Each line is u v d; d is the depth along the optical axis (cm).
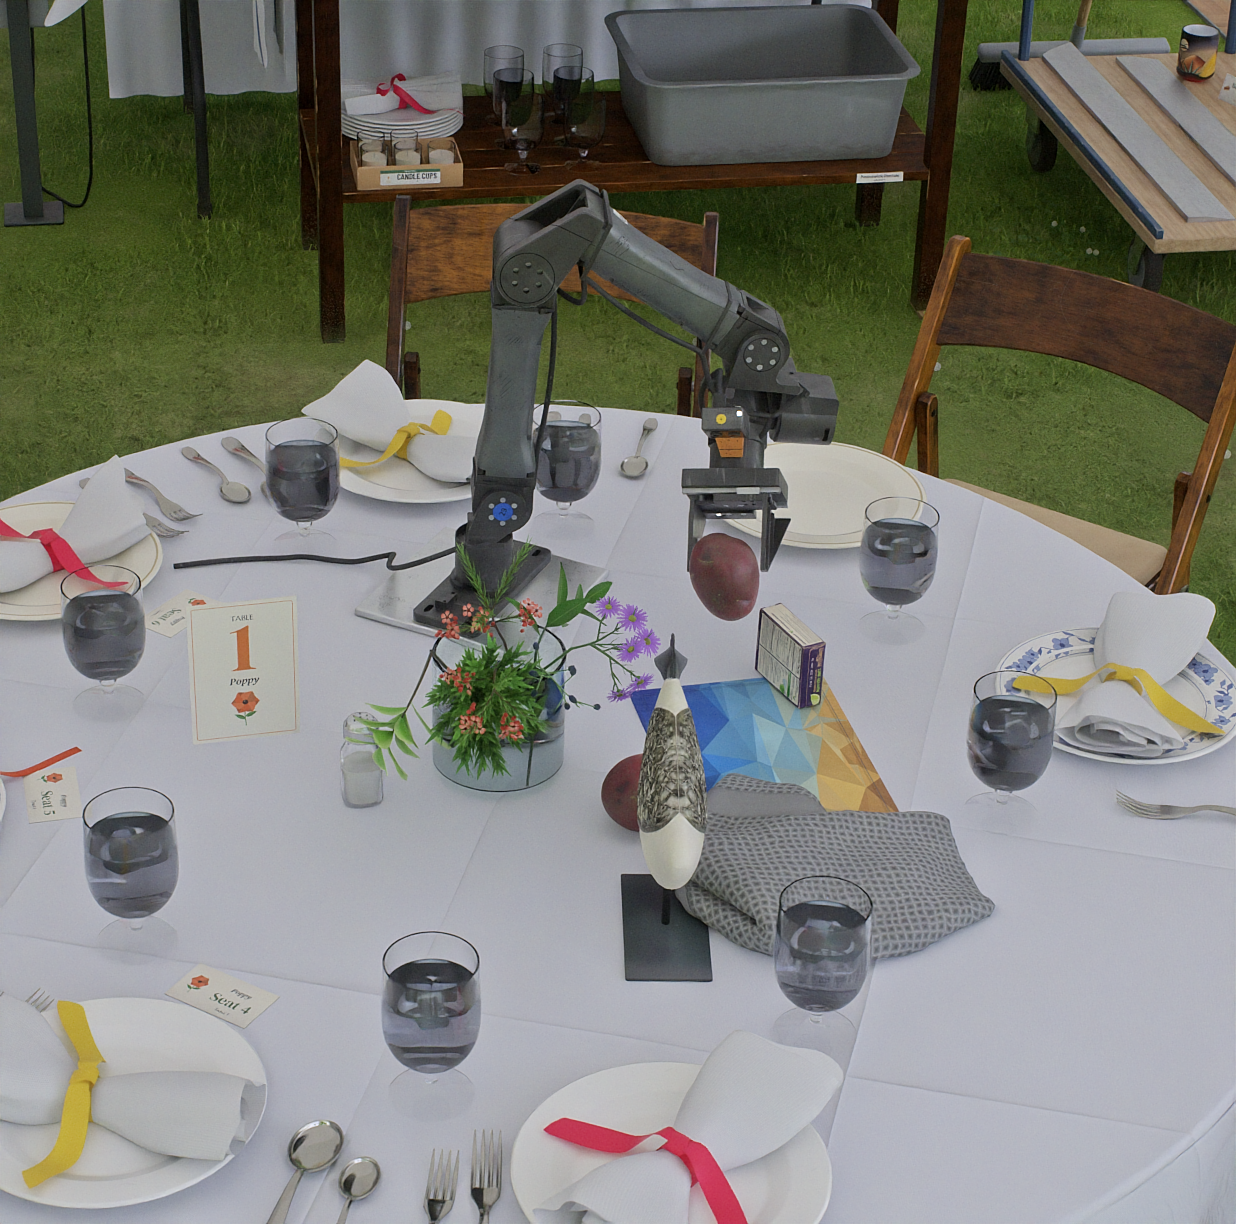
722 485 281.0
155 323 528.4
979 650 289.6
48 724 272.2
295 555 300.5
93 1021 231.1
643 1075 227.1
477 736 246.2
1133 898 253.3
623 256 274.2
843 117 524.8
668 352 524.9
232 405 500.4
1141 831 262.5
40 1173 214.3
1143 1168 222.3
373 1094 227.0
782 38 553.9
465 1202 216.5
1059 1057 233.8
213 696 256.0
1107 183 551.7
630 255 274.3
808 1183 216.8
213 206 578.2
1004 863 257.4
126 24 617.8
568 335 530.0
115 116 617.6
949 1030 236.4
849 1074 231.0
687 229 382.6
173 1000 236.5
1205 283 560.1
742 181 521.8
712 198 590.4
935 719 278.0
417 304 539.9
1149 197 545.8
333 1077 228.7
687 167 525.0
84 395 501.9
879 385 515.7
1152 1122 227.1
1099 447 496.9
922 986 241.4
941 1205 217.9
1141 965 244.9
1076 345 371.2
